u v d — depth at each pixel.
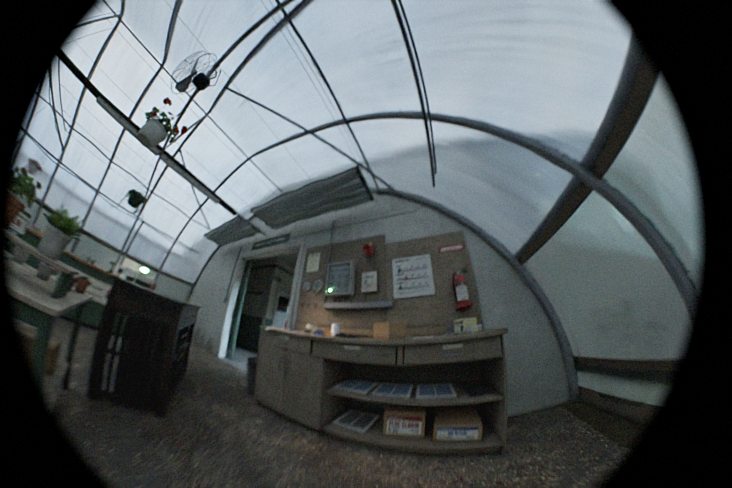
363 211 2.555
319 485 0.378
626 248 0.275
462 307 1.350
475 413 0.737
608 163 0.266
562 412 0.441
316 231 2.748
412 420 0.808
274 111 1.716
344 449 0.707
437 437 0.661
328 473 0.472
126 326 0.533
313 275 2.332
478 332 0.867
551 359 0.783
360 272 2.068
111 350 0.392
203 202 3.176
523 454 0.313
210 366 1.745
